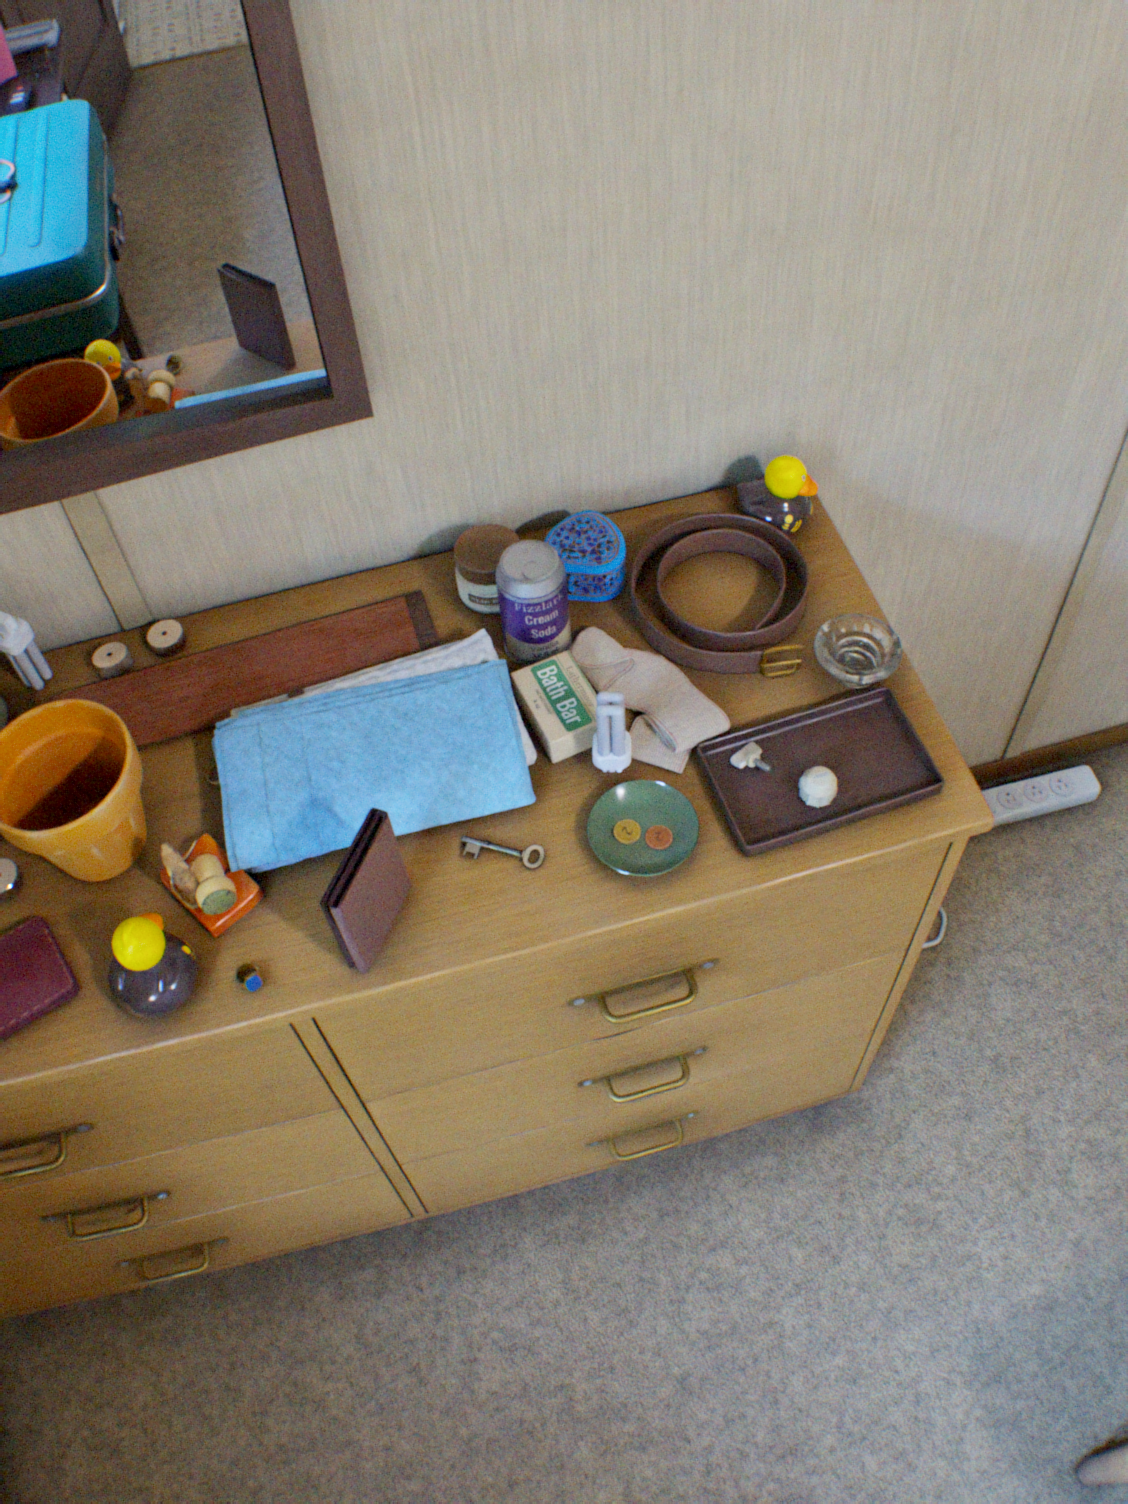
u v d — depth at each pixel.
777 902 1.161
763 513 1.310
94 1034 1.041
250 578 1.311
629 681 1.228
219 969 1.073
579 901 1.097
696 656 1.216
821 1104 1.815
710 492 1.377
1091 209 1.202
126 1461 1.573
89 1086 1.089
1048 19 1.013
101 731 1.106
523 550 1.176
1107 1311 1.632
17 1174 1.124
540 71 0.950
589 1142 1.587
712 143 1.044
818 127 1.055
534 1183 1.676
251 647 1.268
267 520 1.254
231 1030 1.045
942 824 1.124
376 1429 1.597
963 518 1.555
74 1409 1.614
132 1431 1.597
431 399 1.190
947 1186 1.753
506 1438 1.585
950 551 1.602
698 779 1.164
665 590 1.298
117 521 1.198
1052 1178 1.748
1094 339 1.356
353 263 1.048
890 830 1.123
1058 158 1.141
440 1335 1.668
